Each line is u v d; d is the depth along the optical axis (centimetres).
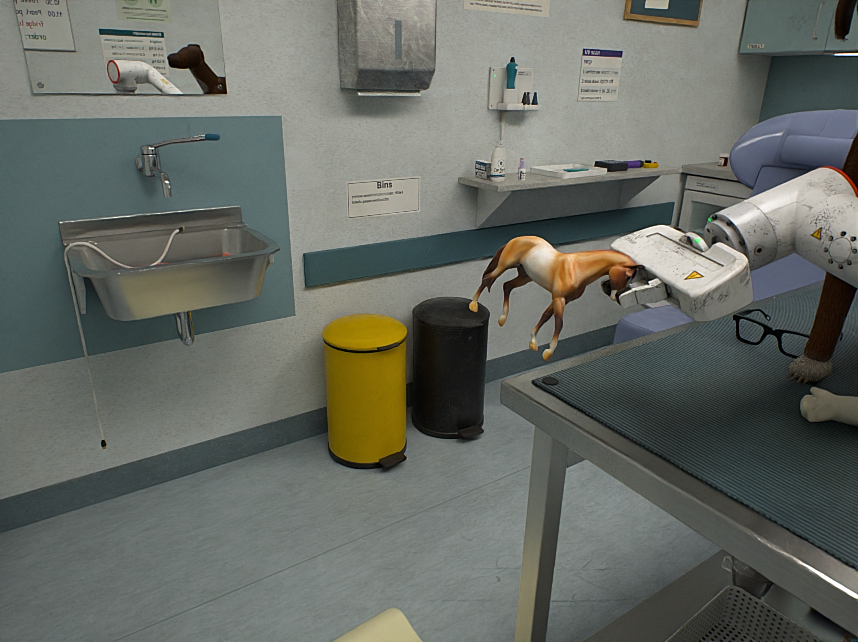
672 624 124.7
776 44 281.0
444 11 203.8
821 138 206.9
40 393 172.4
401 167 213.8
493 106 225.8
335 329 201.4
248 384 207.8
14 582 160.9
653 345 101.8
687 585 134.5
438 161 221.5
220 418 206.0
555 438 82.0
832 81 292.6
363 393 199.2
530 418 85.6
